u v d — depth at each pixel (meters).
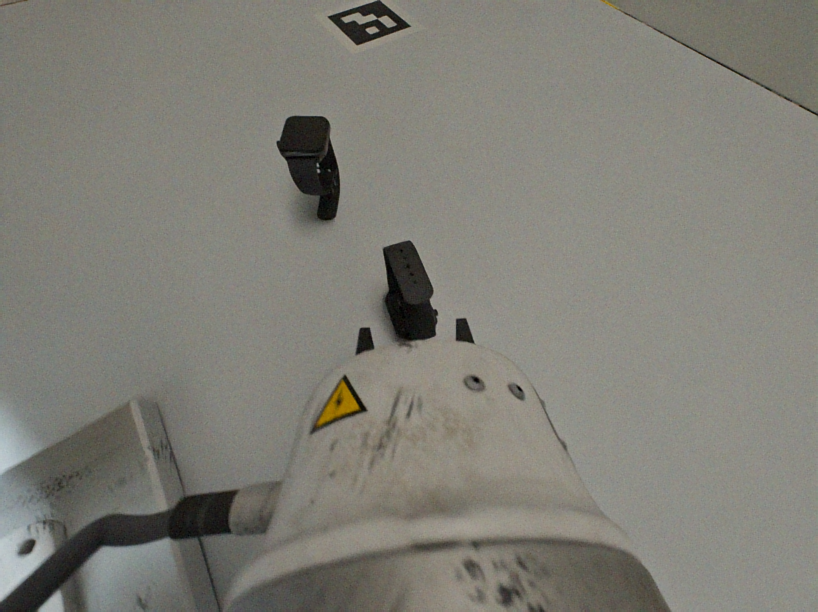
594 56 0.269
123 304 0.166
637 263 0.180
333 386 0.080
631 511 0.129
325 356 0.155
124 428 0.128
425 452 0.057
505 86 0.250
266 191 0.201
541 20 0.293
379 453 0.058
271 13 0.294
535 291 0.172
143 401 0.137
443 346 0.084
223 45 0.271
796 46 0.229
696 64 0.264
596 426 0.143
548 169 0.212
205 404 0.145
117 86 0.245
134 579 0.108
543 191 0.203
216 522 0.070
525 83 0.252
